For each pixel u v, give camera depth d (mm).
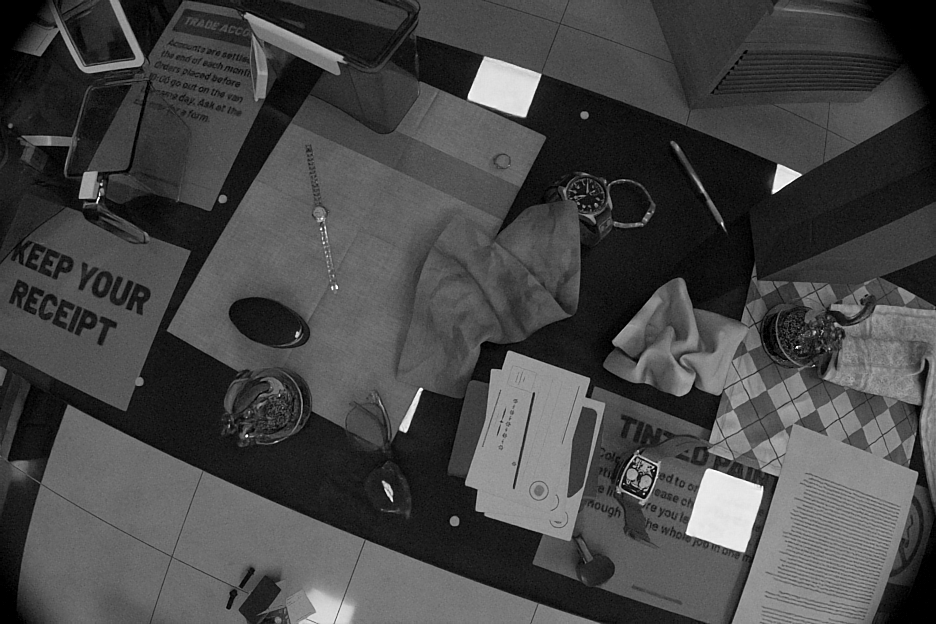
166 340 528
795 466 497
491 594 1431
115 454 1490
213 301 521
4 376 1429
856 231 383
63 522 1449
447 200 542
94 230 549
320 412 503
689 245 549
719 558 491
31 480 1469
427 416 516
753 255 548
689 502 501
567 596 486
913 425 504
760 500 501
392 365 511
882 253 426
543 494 442
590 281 542
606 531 497
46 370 521
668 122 573
